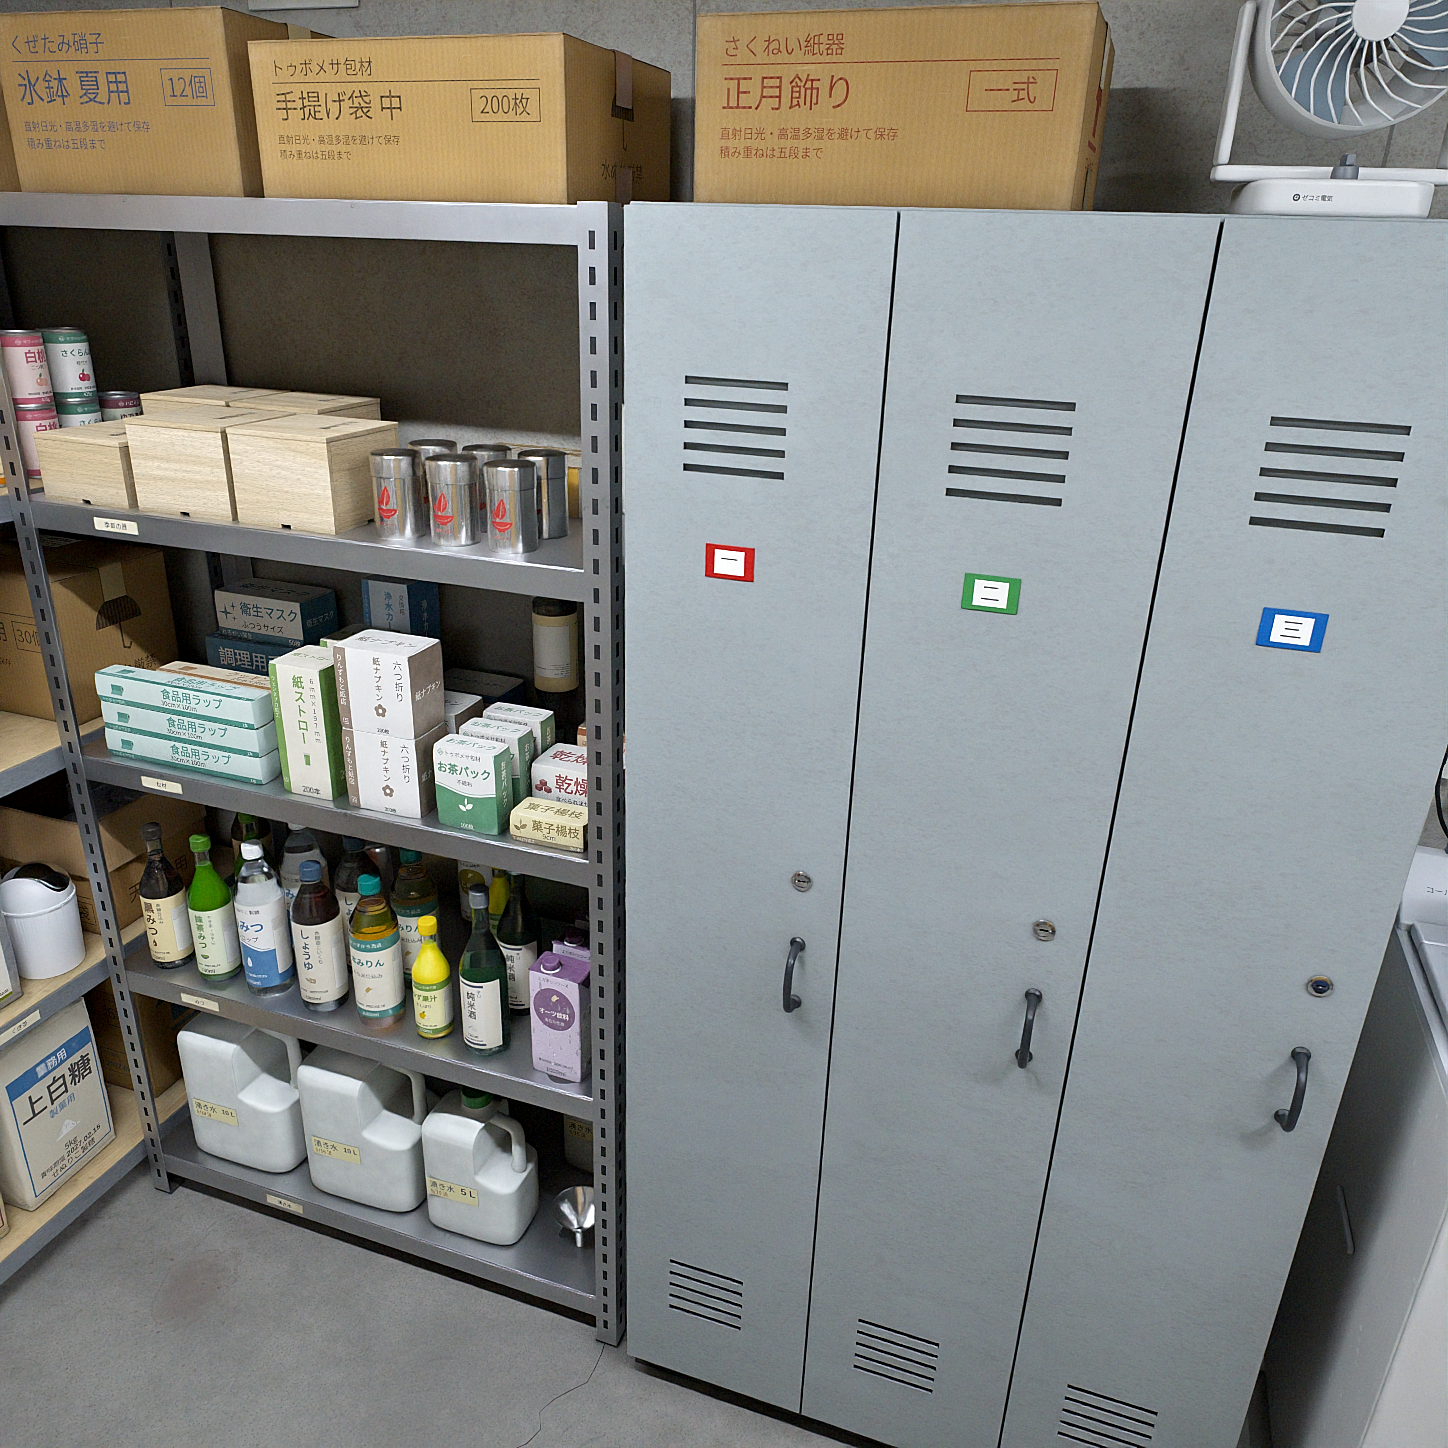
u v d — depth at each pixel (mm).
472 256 1852
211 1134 2209
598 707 1529
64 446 1706
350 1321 2020
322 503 1587
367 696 1680
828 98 1229
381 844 2100
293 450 1572
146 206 1489
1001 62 1161
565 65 1313
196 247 1998
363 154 1432
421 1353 1967
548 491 1586
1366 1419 1360
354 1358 1954
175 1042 2403
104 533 1713
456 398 1953
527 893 2293
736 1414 1881
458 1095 2065
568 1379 1930
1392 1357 1312
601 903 1646
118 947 2048
